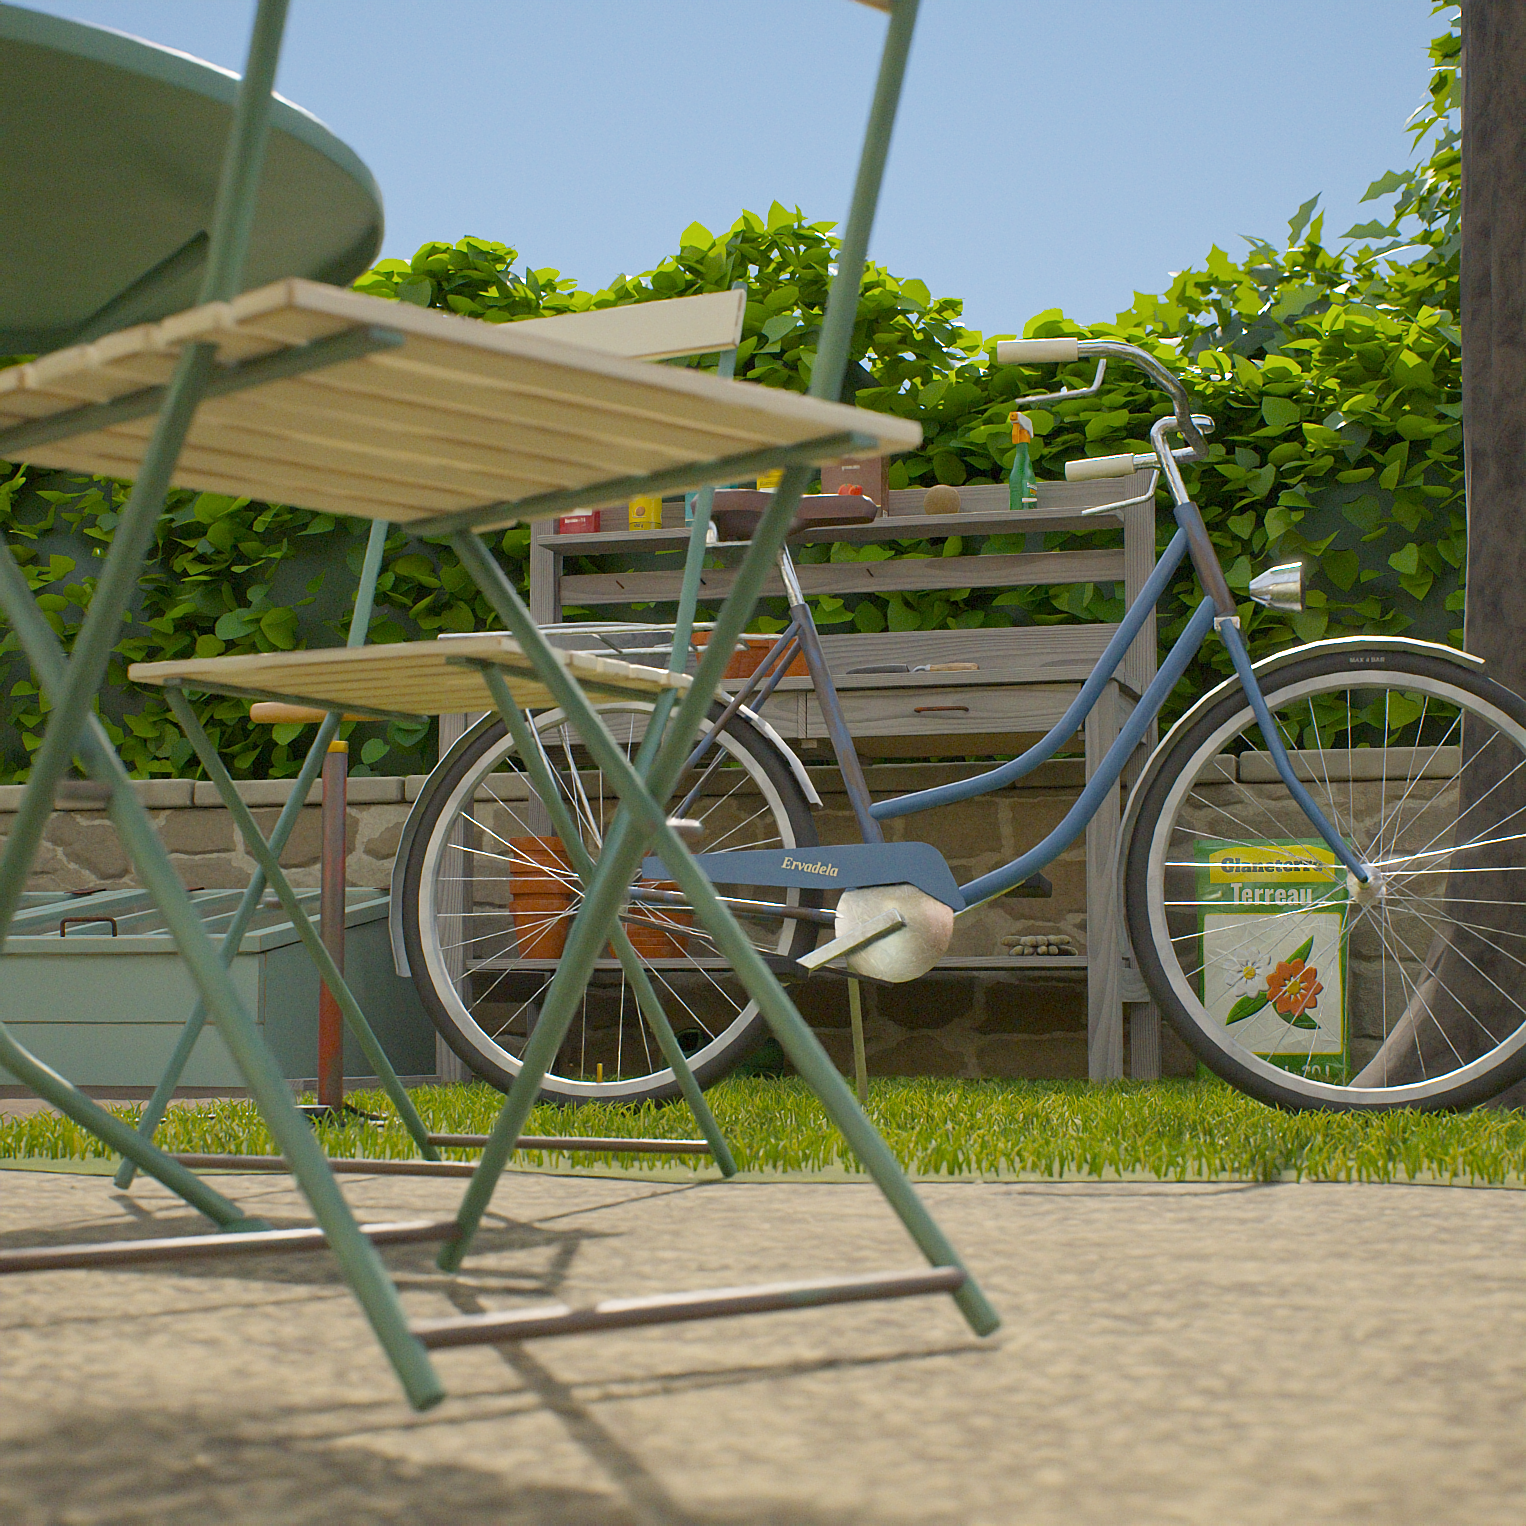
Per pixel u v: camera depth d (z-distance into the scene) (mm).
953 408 7095
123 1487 899
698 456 1417
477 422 1321
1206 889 5826
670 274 7324
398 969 4019
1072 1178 2496
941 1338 1304
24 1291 1521
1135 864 3721
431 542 7182
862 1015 6157
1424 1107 3550
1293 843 5810
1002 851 6097
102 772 1226
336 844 3634
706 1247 1800
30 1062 1832
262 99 1145
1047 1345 1277
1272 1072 3619
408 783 6507
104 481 7640
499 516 1538
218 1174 2589
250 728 7179
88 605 7489
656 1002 2403
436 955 4000
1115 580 6012
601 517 6372
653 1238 1870
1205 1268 1655
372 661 2235
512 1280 1582
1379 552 6562
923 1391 1124
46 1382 1151
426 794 4078
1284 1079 3613
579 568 7217
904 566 6150
